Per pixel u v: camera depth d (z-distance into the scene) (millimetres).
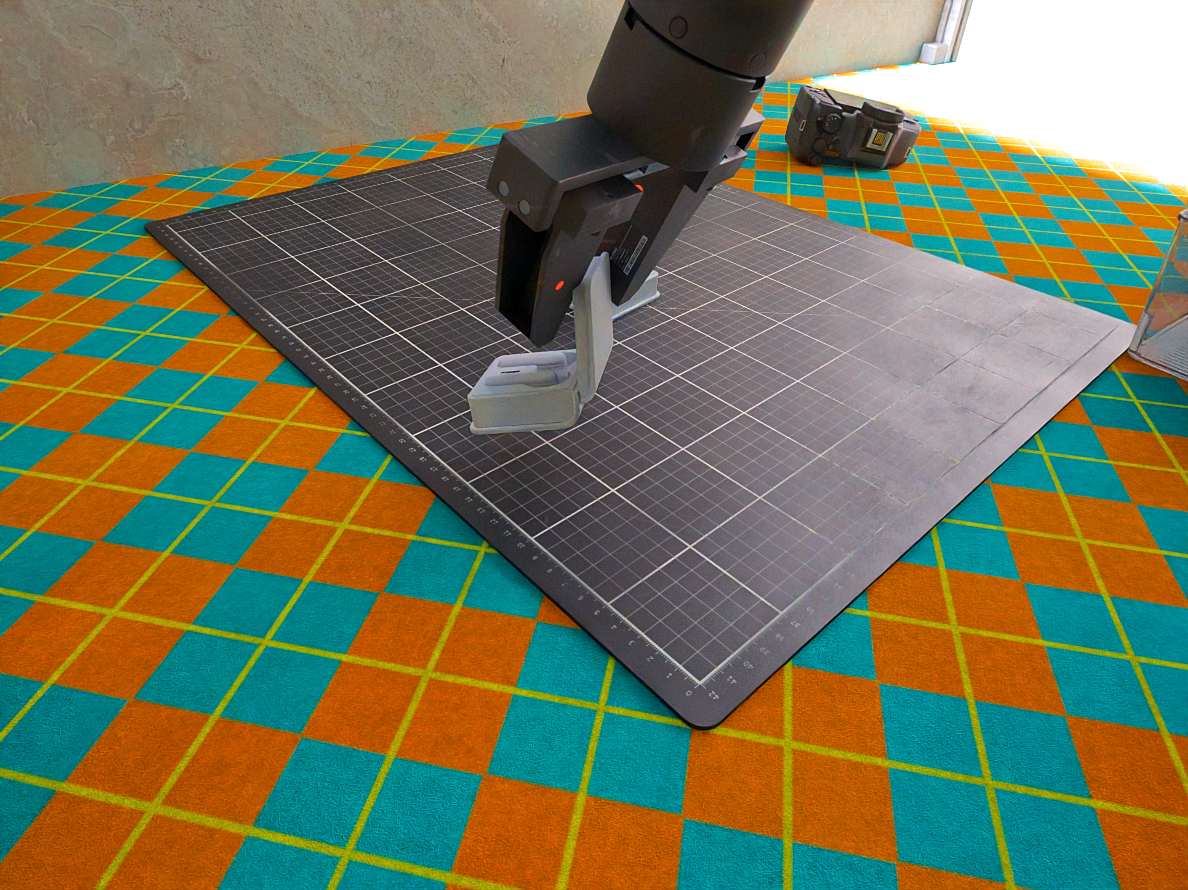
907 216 678
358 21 746
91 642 296
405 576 327
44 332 482
